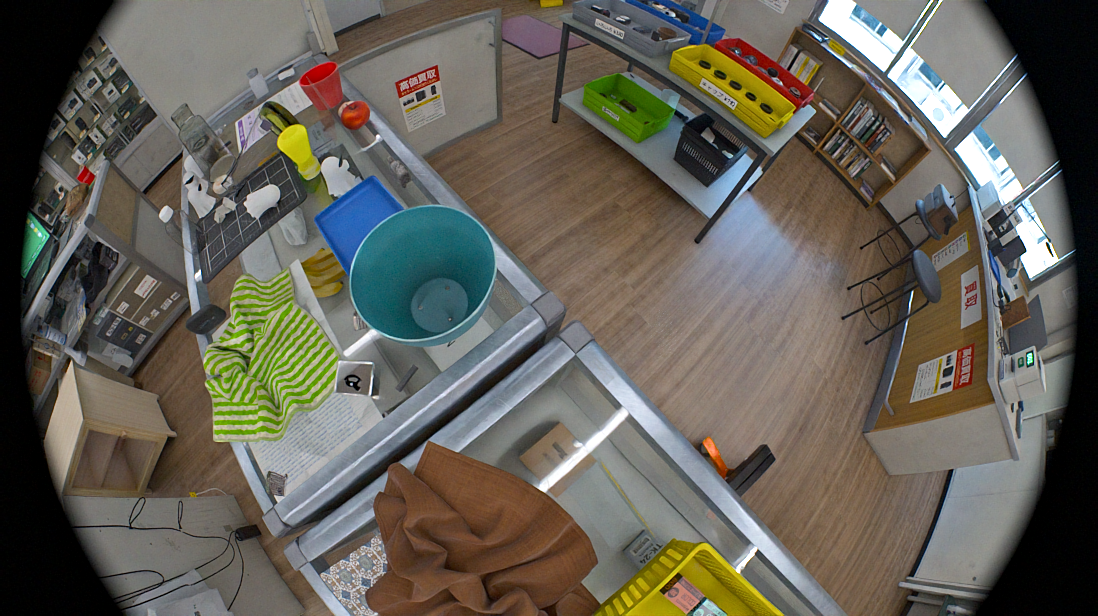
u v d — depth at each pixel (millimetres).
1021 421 432
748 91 1184
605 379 471
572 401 766
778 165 2076
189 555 525
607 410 1345
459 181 1734
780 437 1331
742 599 332
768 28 1957
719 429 1337
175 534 528
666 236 1699
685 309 1547
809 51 1813
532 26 2552
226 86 629
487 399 452
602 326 1483
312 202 925
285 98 690
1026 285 917
